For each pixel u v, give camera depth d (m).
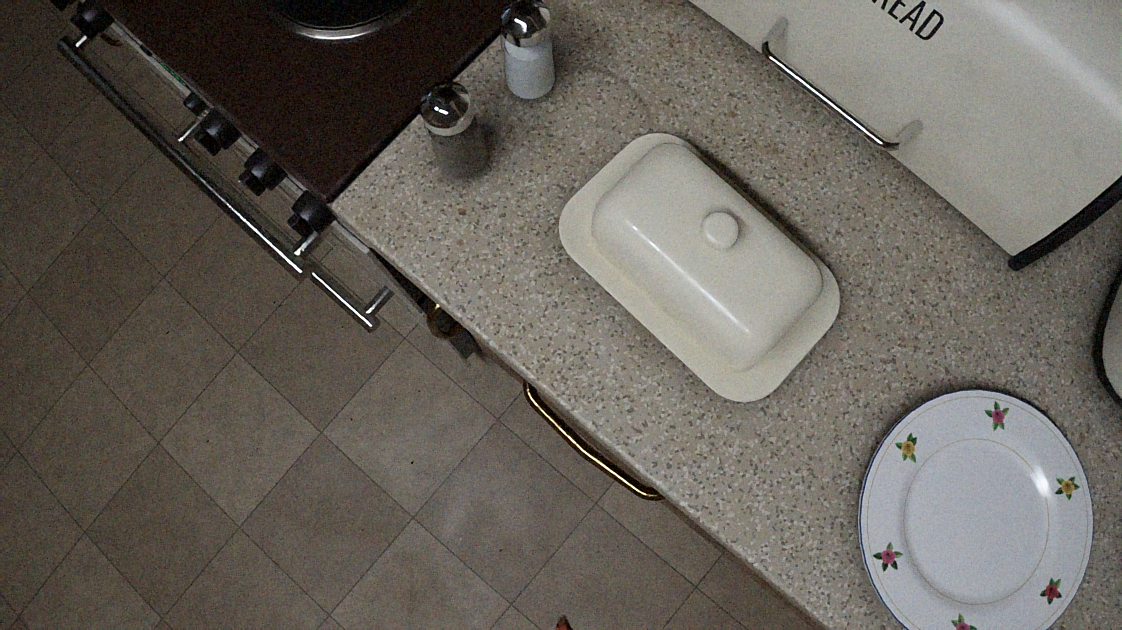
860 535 0.437
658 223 0.430
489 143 0.506
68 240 1.431
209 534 1.309
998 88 0.412
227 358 1.383
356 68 0.524
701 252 0.427
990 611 0.430
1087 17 0.370
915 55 0.432
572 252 0.473
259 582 1.293
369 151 0.510
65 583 1.279
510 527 1.326
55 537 1.298
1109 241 0.500
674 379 0.472
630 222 0.432
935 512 0.449
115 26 0.676
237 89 0.520
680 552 1.321
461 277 0.484
